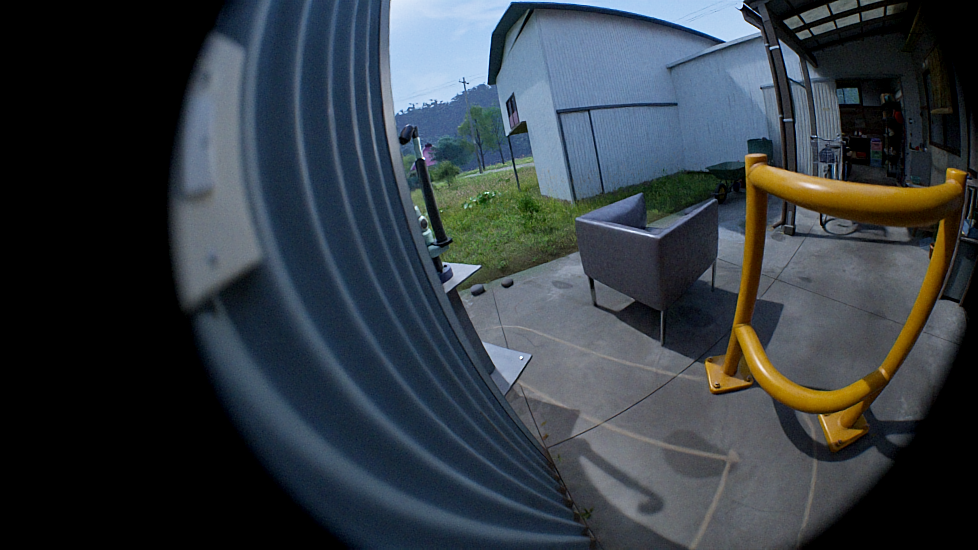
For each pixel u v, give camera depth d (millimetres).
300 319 70
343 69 169
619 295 1835
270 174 73
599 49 4915
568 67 4698
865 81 2725
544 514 219
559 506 313
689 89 5546
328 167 145
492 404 451
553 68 4570
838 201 293
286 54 65
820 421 385
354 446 60
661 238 1047
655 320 1461
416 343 250
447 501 92
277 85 66
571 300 1895
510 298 2063
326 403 60
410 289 300
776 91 1662
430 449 139
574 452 694
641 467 571
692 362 1047
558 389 1068
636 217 1733
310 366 62
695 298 1561
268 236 62
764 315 1160
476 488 135
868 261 1026
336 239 150
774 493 231
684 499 379
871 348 484
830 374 557
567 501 418
